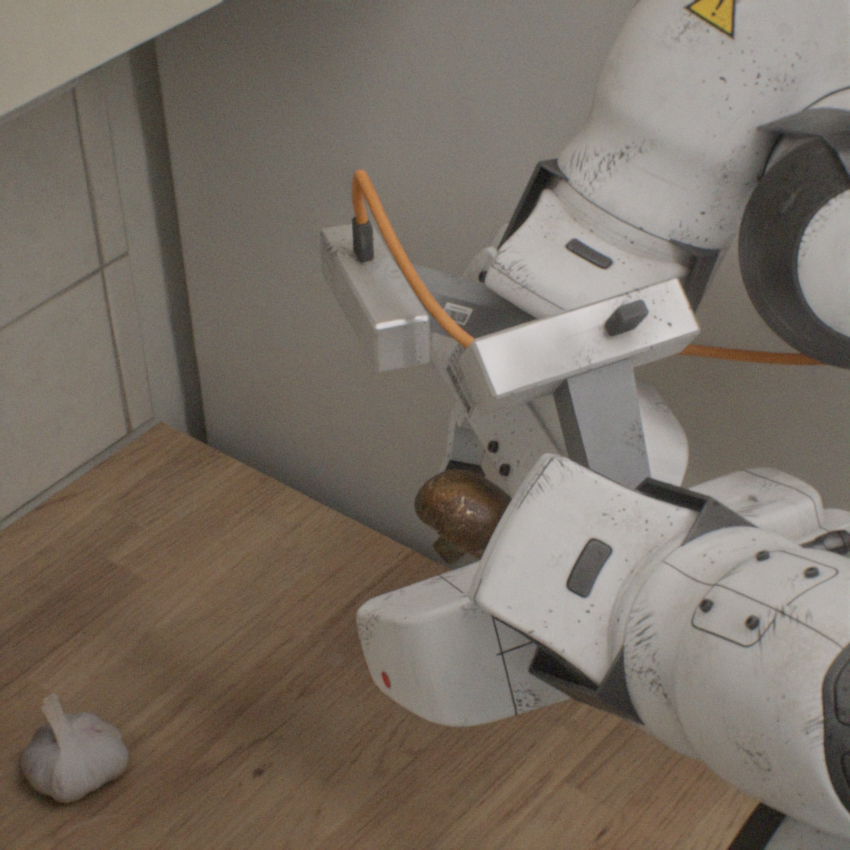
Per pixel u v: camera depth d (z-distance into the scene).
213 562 1.375
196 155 1.349
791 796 0.617
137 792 1.208
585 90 1.091
